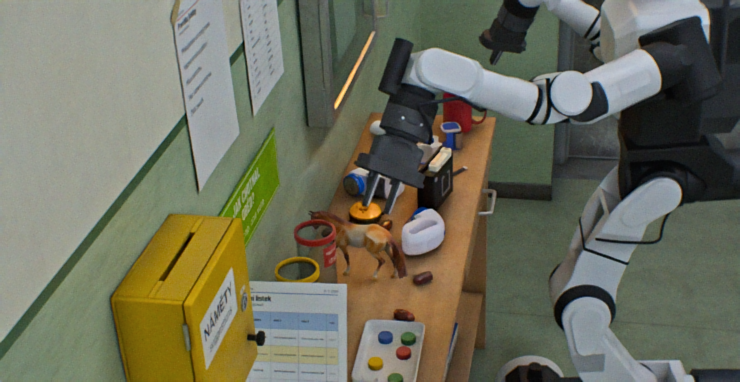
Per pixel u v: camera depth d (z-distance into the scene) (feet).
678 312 11.289
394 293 7.306
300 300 5.882
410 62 5.961
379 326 6.893
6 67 3.580
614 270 7.936
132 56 4.583
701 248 12.350
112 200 4.463
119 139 4.498
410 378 6.478
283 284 5.887
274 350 5.939
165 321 4.468
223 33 5.702
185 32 5.158
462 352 9.745
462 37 12.690
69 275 4.116
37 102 3.799
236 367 5.052
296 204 7.453
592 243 7.795
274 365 5.950
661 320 11.182
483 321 10.739
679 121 7.114
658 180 7.441
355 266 7.630
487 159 9.013
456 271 7.504
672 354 10.678
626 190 7.604
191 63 5.258
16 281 3.723
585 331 8.026
